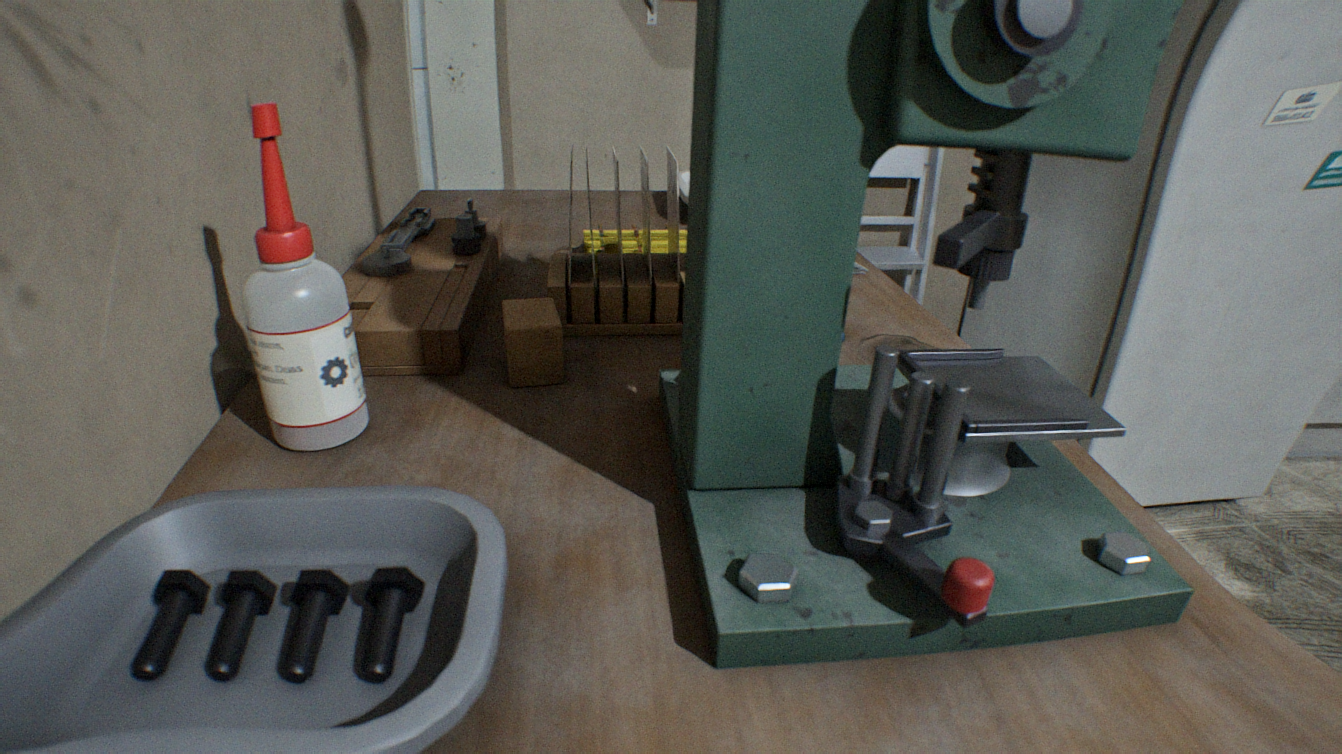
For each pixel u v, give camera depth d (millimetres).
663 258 505
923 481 253
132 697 201
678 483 314
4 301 230
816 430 277
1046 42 191
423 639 231
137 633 223
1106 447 1540
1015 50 191
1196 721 210
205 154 354
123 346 286
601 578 264
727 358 258
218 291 376
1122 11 204
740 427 273
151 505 305
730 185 229
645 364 429
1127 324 1408
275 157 286
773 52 211
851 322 499
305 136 500
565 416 370
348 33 584
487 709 213
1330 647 1323
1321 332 1456
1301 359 1486
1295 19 1149
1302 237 1341
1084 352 1553
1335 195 1306
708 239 237
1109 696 219
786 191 232
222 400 381
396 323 401
